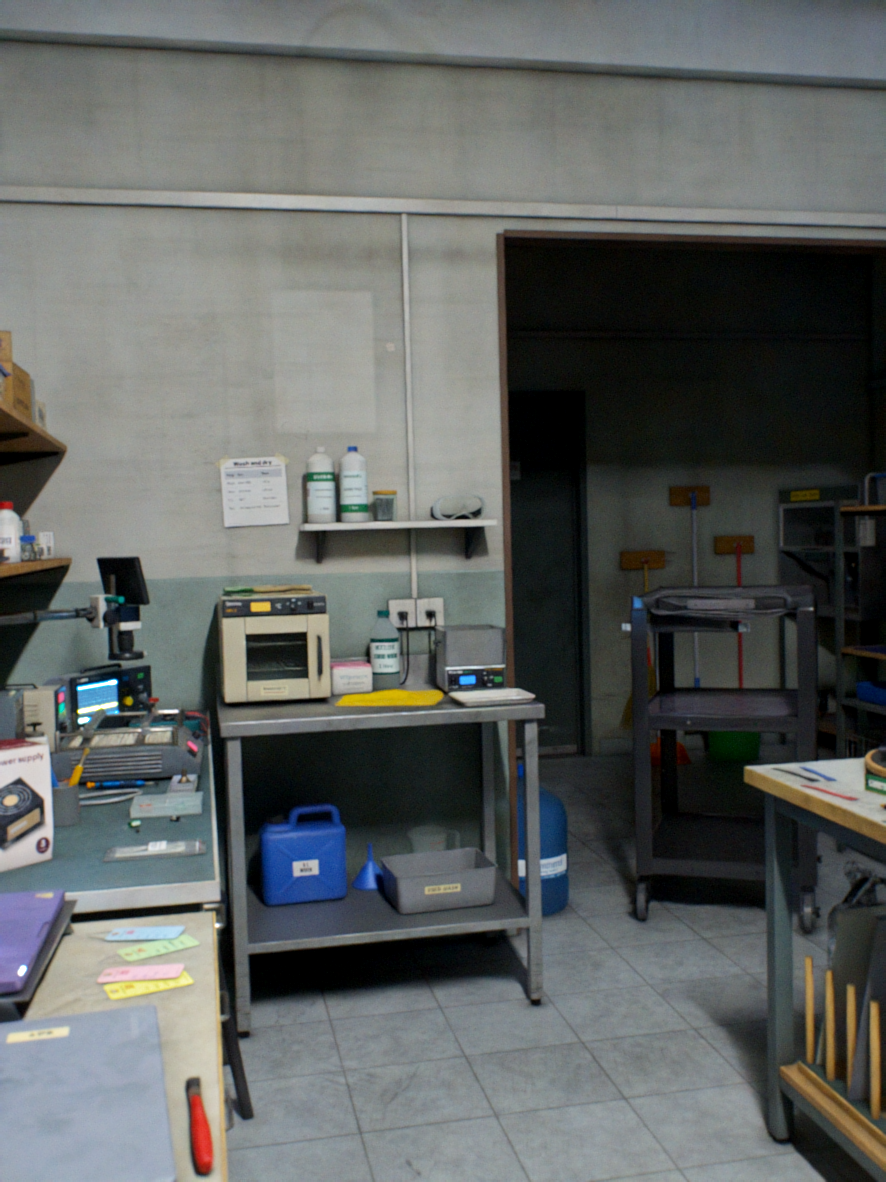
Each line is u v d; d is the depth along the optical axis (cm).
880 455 676.2
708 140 371.4
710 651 670.5
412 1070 278.6
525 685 659.6
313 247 347.7
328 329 349.8
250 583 348.6
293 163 345.4
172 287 340.0
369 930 305.8
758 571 674.2
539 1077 273.3
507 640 365.0
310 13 337.0
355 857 358.9
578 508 653.7
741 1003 312.5
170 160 338.2
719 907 391.6
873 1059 212.0
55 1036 117.3
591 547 652.9
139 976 138.8
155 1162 93.1
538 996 314.1
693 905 394.4
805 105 377.6
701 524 665.7
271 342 346.5
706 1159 236.0
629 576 658.3
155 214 338.1
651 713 378.8
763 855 383.0
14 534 257.6
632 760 643.1
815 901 366.3
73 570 338.1
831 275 674.9
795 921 375.8
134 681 313.0
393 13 341.9
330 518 340.3
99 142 334.0
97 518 338.7
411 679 357.3
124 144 335.4
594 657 656.3
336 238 349.0
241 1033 298.8
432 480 358.4
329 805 334.3
